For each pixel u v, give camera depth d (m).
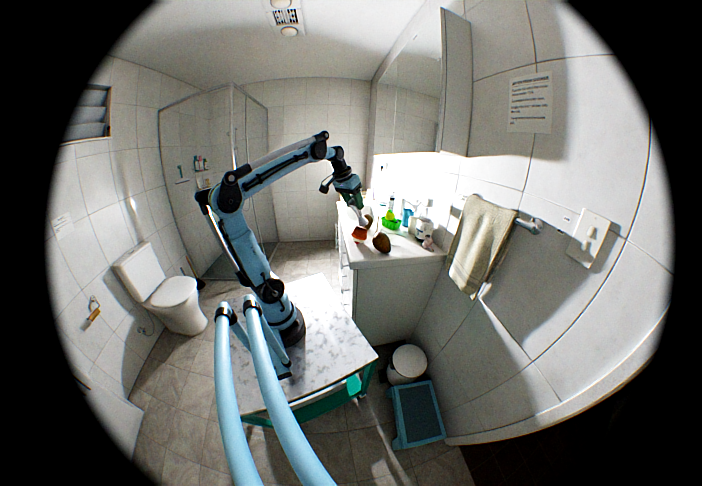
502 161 0.366
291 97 1.526
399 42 0.736
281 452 0.394
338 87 1.574
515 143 0.304
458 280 0.510
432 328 0.791
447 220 0.682
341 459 0.413
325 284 0.719
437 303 0.762
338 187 0.553
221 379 0.083
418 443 0.396
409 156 0.968
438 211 0.743
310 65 1.169
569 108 0.115
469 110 0.422
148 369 0.417
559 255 0.223
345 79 1.530
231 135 0.933
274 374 0.104
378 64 1.175
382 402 0.722
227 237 0.282
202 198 0.234
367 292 0.702
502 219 0.334
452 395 0.539
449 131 0.458
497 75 0.263
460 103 0.408
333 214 2.419
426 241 0.703
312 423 0.581
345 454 0.440
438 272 0.737
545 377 0.187
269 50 0.778
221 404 0.063
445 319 0.689
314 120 1.743
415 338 0.972
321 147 0.367
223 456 0.253
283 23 0.495
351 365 0.405
